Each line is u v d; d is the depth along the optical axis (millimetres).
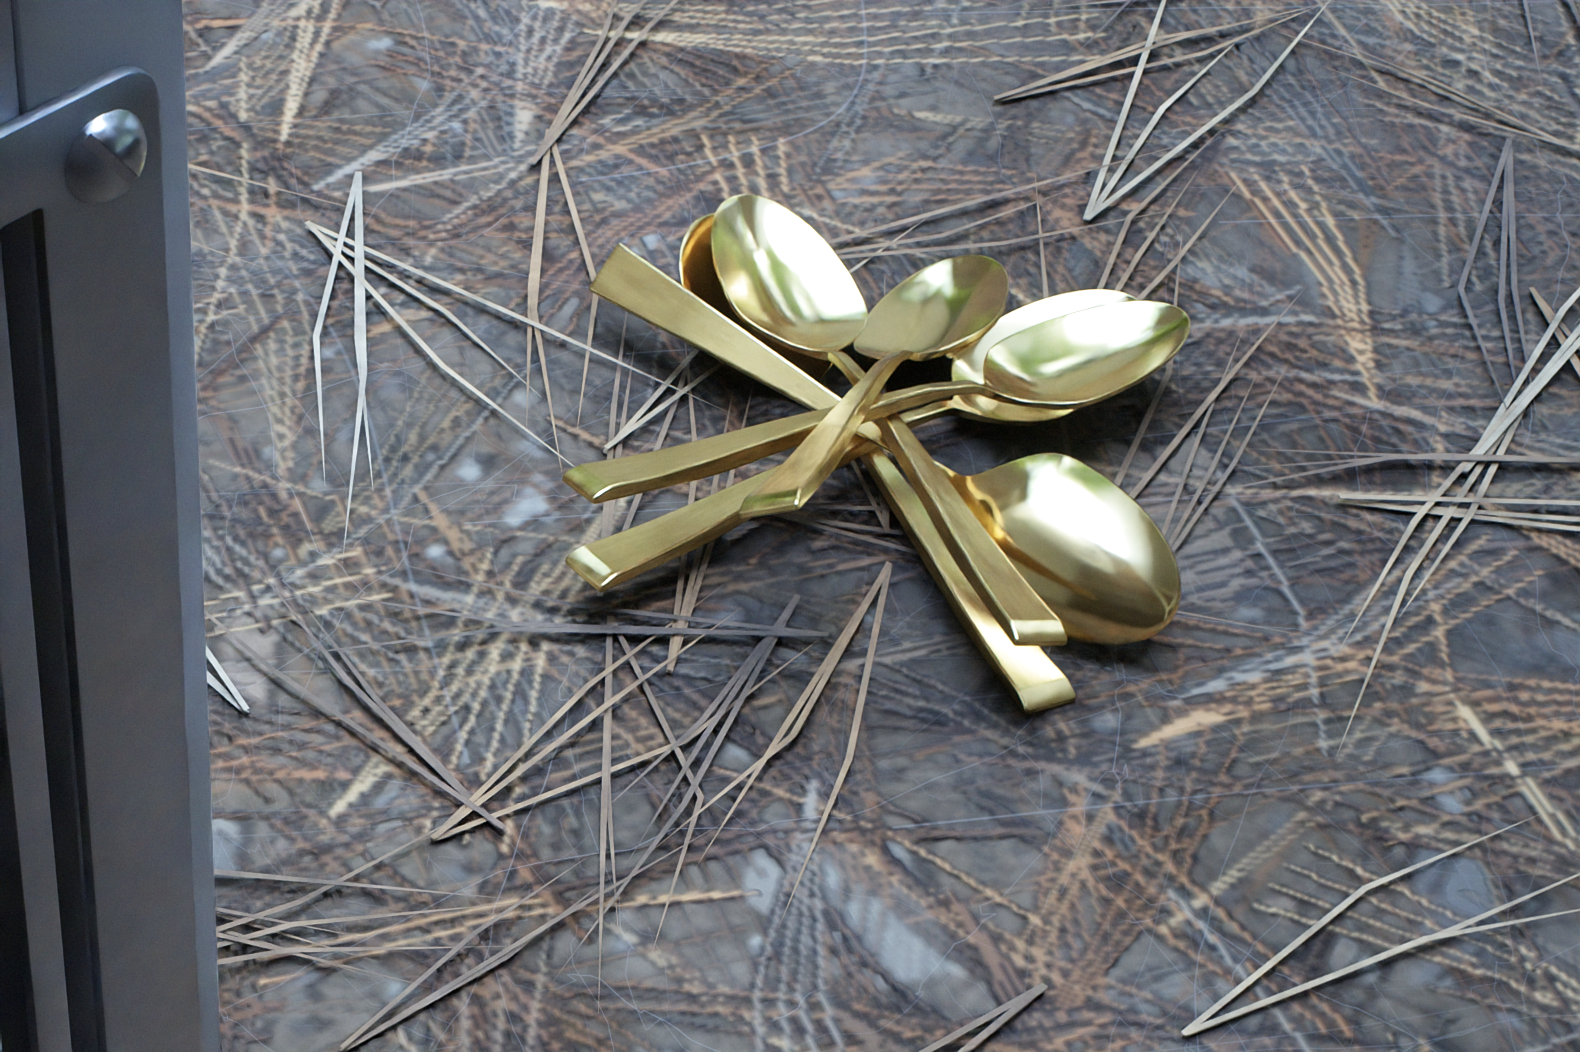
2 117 324
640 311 694
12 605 364
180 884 418
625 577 646
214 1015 445
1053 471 646
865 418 659
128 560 374
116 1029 427
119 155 331
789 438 650
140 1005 428
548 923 603
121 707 388
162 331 355
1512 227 731
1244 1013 592
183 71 337
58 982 412
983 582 630
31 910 400
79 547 366
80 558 368
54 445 356
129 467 364
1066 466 646
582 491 634
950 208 733
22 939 404
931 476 651
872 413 659
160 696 392
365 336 704
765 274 704
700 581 659
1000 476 650
